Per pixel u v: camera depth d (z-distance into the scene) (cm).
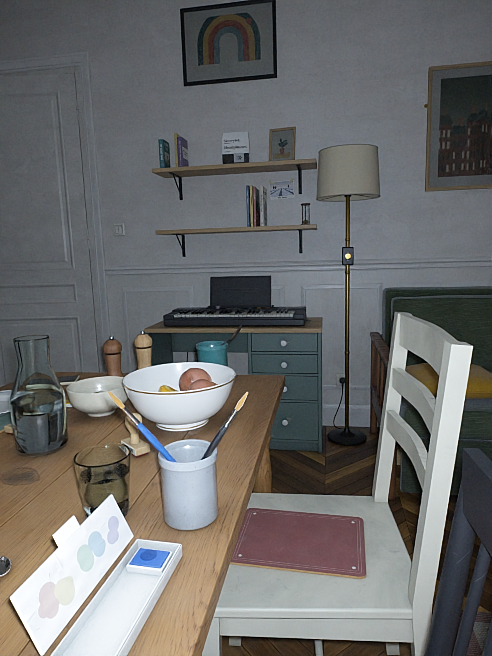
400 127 262.4
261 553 101.1
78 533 49.7
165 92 281.0
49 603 43.1
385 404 117.4
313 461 246.5
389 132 263.8
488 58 249.7
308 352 248.5
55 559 45.7
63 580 45.5
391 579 92.6
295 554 100.4
